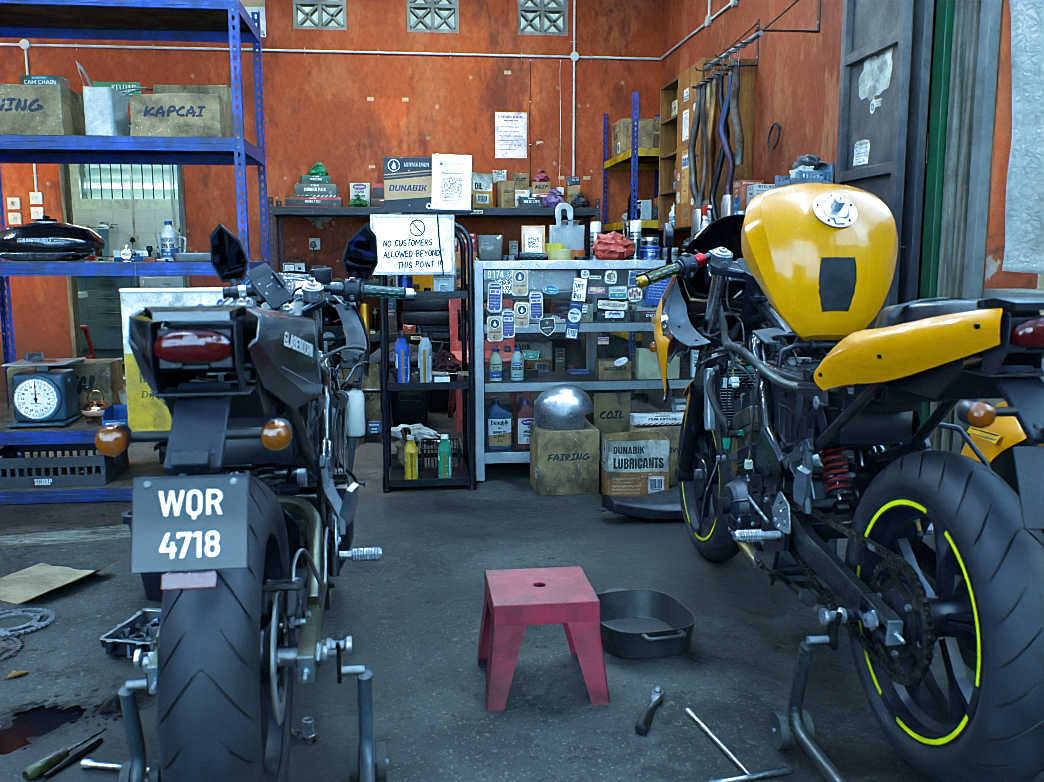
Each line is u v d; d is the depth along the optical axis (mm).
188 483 1241
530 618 2113
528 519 3649
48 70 6874
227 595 1326
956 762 1589
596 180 7457
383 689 2218
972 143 3288
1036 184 3161
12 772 1864
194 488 1241
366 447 5039
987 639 1493
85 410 4008
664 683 2245
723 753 1928
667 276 2629
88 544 3347
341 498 1969
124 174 9405
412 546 3313
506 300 5960
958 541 1572
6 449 4148
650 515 3576
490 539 3392
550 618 2119
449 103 7241
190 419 1307
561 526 3553
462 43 7189
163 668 1298
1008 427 3087
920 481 1694
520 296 4544
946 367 1597
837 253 2165
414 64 7170
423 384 4018
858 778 1834
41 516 3711
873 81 3748
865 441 1997
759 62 5359
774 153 5167
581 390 4063
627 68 7362
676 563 3122
